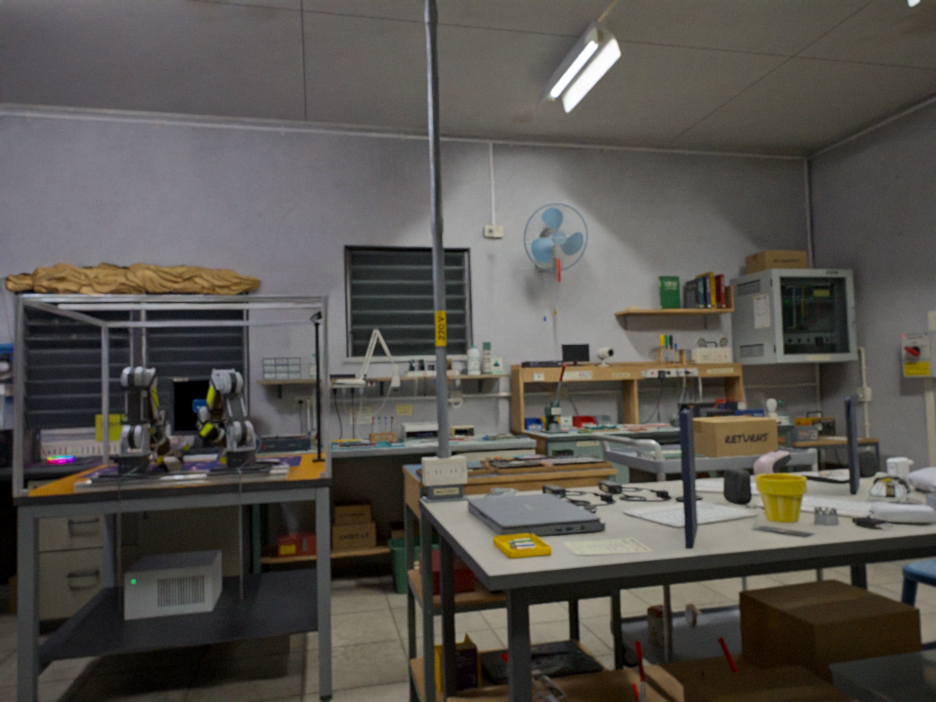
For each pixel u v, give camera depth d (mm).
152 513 3074
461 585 2019
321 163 4033
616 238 4445
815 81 3680
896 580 3409
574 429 3971
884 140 4178
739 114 4109
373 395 4028
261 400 3881
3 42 3028
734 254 4640
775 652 1883
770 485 1461
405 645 2743
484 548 1314
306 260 3982
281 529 3868
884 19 3058
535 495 1725
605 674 1937
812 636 1749
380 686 2377
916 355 3842
